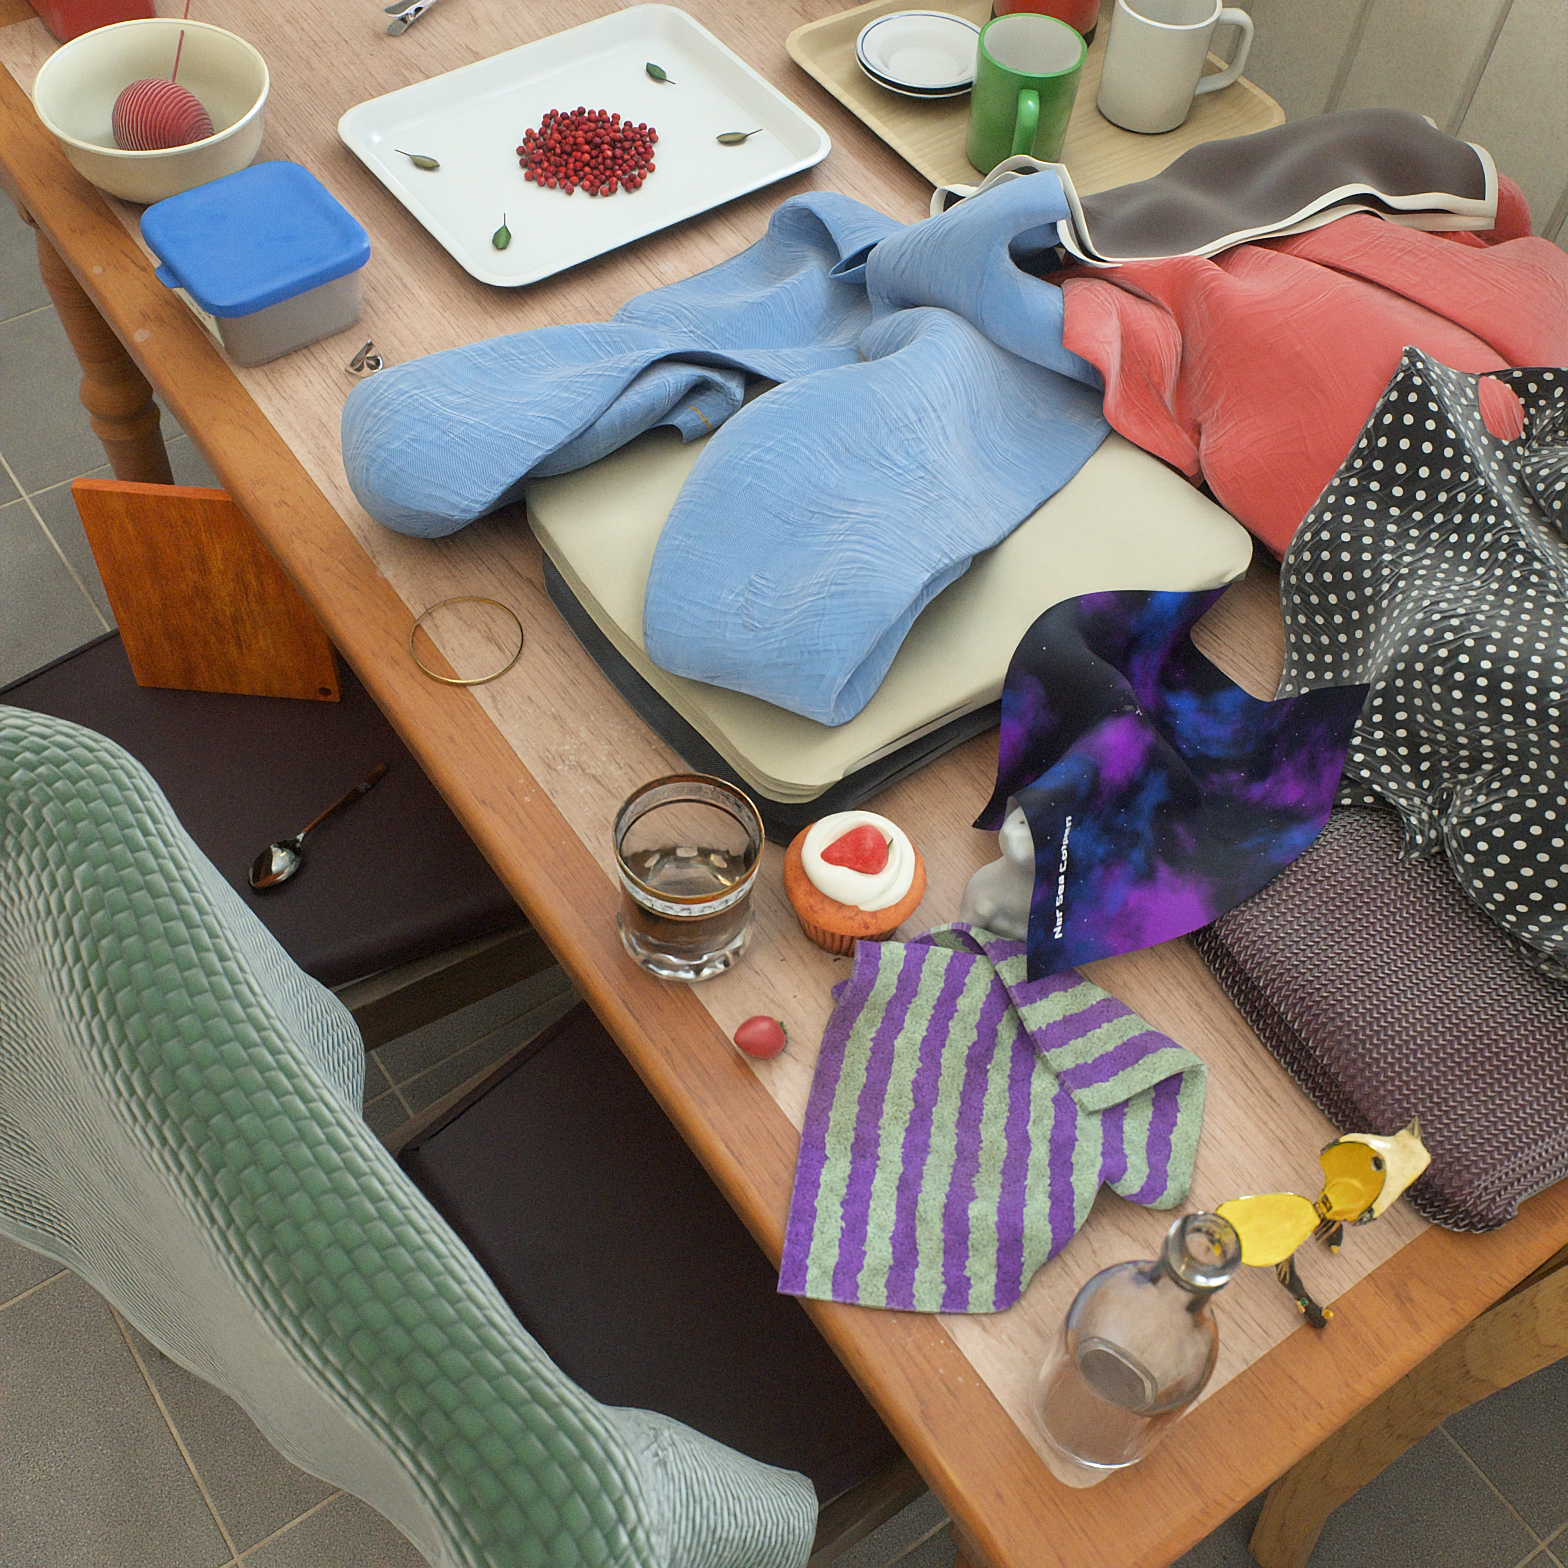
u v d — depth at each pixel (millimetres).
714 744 982
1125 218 1221
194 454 2138
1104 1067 924
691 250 1301
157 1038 674
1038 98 1289
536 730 1046
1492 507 1018
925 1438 830
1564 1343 997
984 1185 888
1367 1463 1252
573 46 1413
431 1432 601
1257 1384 852
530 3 1467
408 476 1023
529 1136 1166
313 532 1124
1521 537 1006
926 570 956
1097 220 1241
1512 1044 911
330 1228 637
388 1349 614
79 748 754
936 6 1486
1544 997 929
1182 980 976
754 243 1310
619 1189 1149
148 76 1320
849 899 921
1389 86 1491
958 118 1408
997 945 944
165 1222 763
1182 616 1067
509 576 1112
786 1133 911
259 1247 635
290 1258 631
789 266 1270
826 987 960
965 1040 931
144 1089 668
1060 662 985
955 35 1434
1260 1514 1440
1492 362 1077
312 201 1207
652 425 1079
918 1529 1489
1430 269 1123
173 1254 813
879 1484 1099
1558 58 1353
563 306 1258
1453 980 934
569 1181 1150
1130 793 945
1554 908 934
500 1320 635
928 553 968
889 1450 1073
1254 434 1080
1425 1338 872
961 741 1044
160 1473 1478
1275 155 1235
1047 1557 802
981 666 994
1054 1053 923
